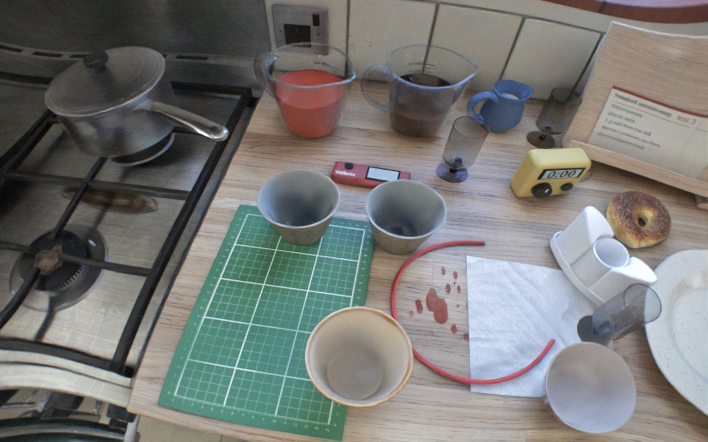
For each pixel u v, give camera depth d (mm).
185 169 603
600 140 580
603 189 565
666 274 454
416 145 602
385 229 495
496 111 588
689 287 458
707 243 513
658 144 554
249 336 408
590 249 432
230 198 521
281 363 393
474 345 415
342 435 355
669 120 530
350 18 602
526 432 362
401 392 384
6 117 667
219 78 707
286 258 466
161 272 463
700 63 484
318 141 597
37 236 514
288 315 423
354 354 394
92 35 666
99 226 532
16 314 443
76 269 466
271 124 615
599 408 359
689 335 422
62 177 534
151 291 445
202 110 690
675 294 446
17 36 688
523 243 500
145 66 527
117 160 604
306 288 444
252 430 355
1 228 518
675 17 524
